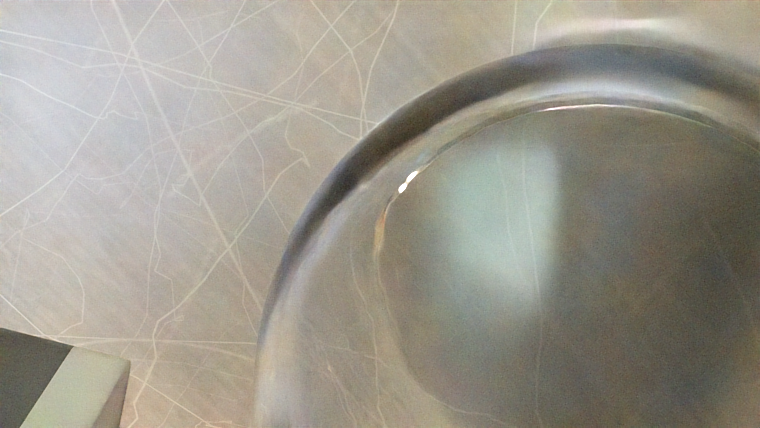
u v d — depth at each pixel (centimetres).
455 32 12.6
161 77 13.6
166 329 15.2
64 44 13.7
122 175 14.3
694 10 12.0
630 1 12.1
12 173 14.7
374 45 12.9
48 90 14.0
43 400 6.6
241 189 14.1
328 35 13.0
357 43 12.9
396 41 12.8
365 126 13.3
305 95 13.3
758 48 12.0
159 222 14.5
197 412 15.7
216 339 15.1
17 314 15.6
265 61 13.3
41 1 13.6
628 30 12.2
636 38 12.2
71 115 14.1
